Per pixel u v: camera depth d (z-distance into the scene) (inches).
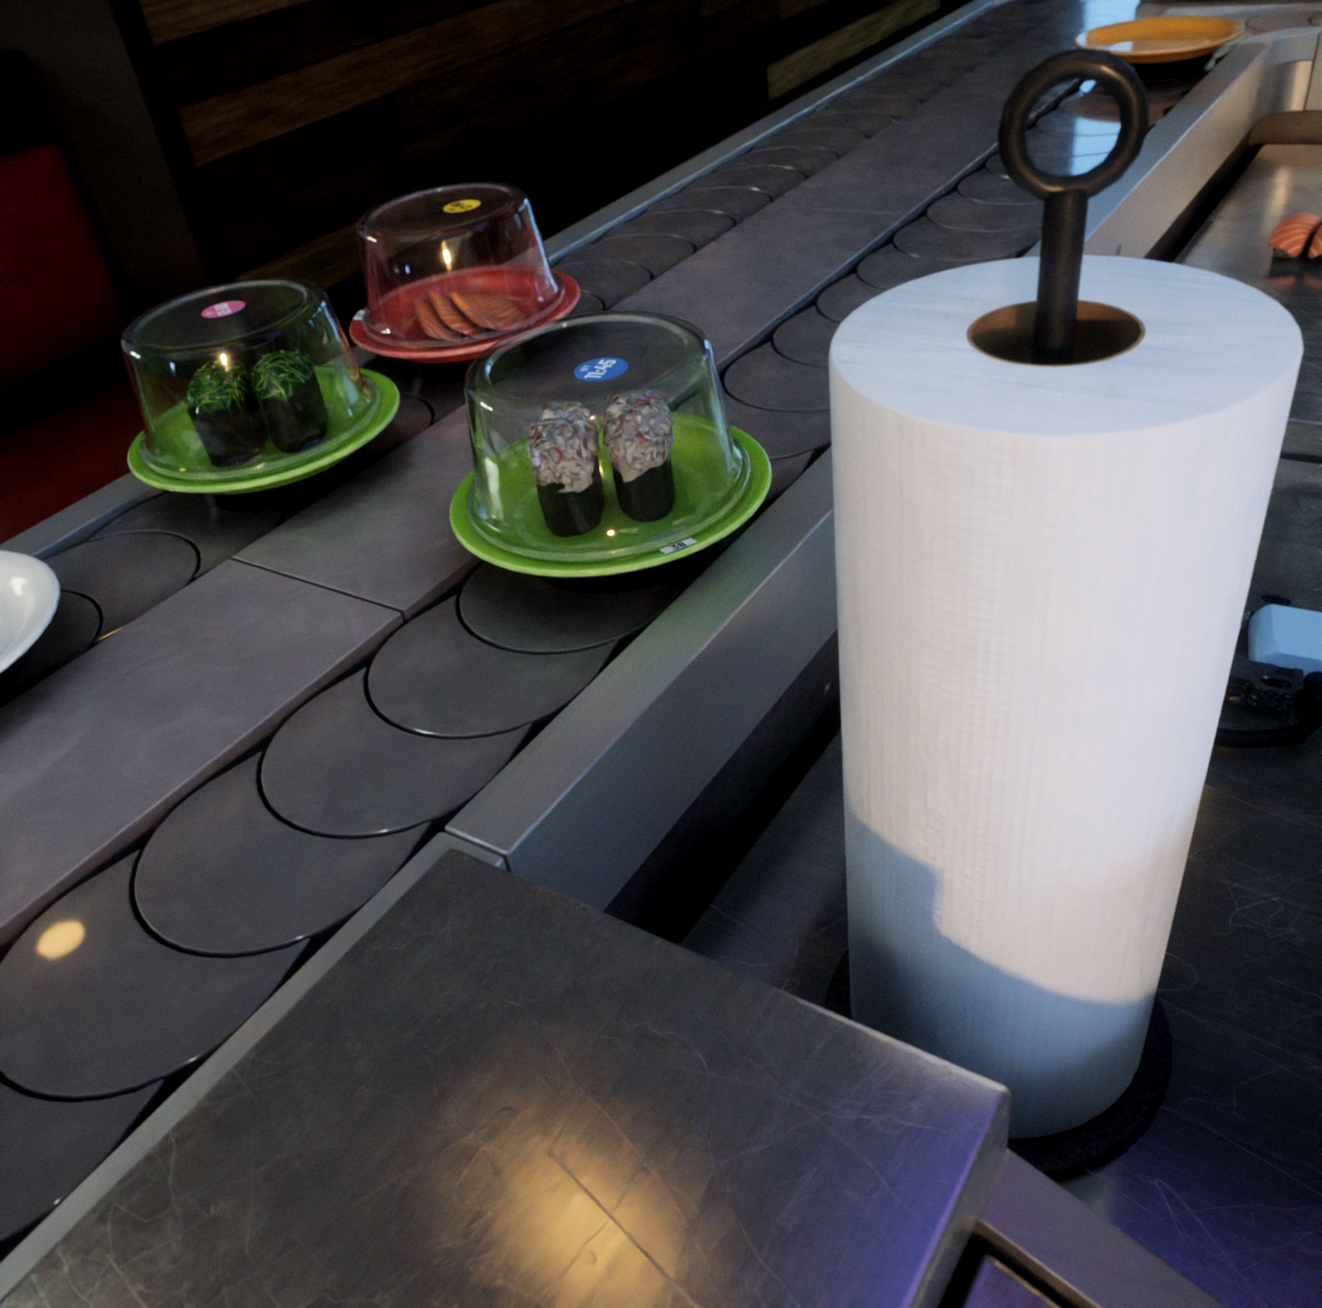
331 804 17.04
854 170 38.09
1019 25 53.06
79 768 18.20
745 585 19.89
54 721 19.28
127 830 16.99
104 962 15.15
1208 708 12.21
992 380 10.62
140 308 97.05
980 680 11.51
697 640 18.82
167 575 23.00
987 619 11.04
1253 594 24.46
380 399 25.73
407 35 97.87
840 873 21.03
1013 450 9.89
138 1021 14.31
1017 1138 16.27
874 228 33.40
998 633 11.08
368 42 94.81
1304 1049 17.21
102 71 82.59
